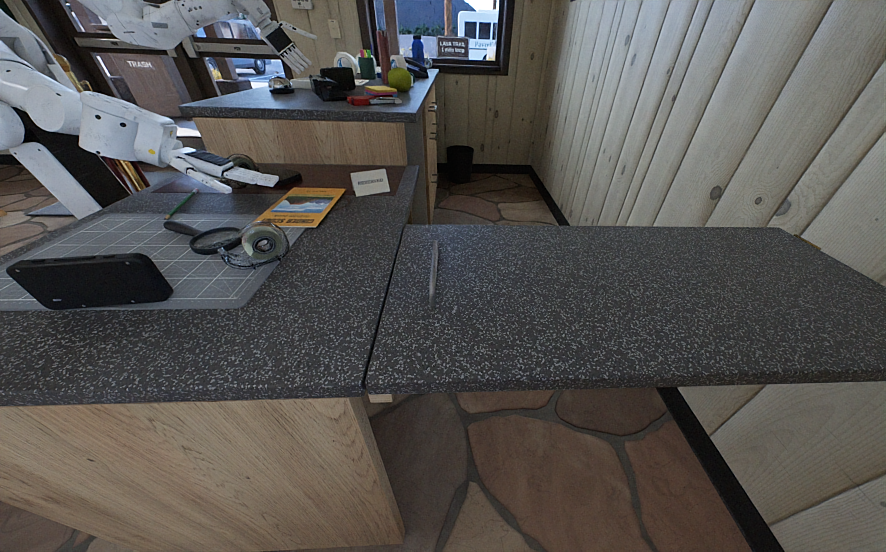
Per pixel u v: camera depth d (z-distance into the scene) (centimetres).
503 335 42.5
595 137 172.4
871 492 59.1
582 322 45.1
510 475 94.2
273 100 99.9
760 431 80.3
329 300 47.0
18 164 288.7
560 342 41.9
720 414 92.3
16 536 78.9
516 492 90.6
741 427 85.6
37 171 82.7
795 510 72.2
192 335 40.6
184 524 62.6
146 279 42.2
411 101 108.5
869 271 59.4
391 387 36.7
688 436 104.2
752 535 82.1
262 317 43.6
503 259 57.7
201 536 68.1
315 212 69.4
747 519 83.5
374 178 79.3
